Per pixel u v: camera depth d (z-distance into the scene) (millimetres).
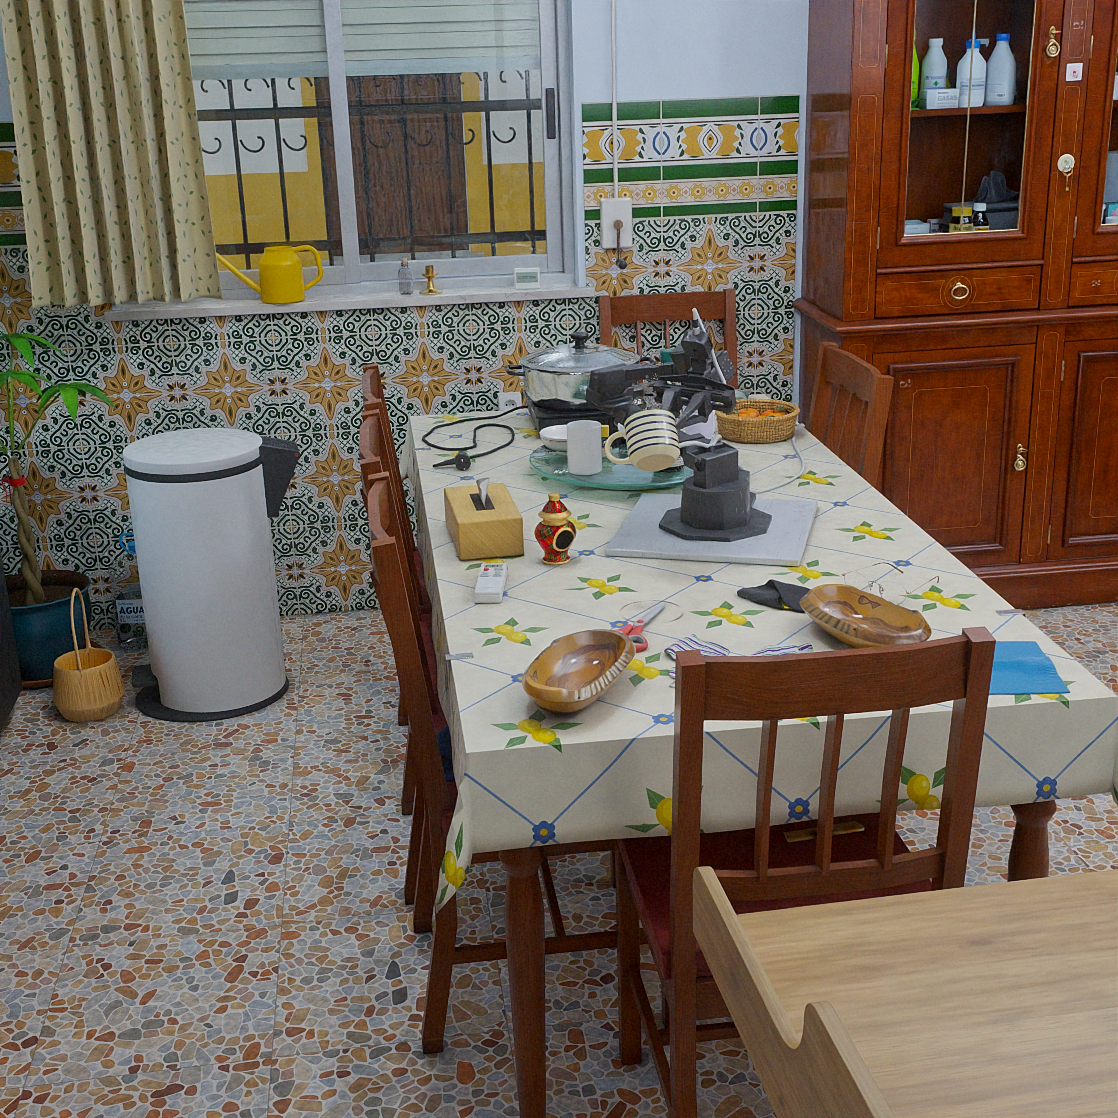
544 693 2076
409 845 3023
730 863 2281
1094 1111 1140
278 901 3079
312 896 3093
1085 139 4042
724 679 1863
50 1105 2520
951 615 2437
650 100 4240
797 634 2379
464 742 2056
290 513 4483
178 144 3983
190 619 3818
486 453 3431
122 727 3879
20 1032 2706
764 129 4309
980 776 2134
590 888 3089
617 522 2942
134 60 3872
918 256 4083
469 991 2773
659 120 4261
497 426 3675
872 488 3103
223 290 4331
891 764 1951
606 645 2267
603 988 2769
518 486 3193
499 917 2999
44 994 2810
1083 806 3352
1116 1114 1086
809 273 4385
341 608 4602
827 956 1554
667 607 2506
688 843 1963
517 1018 2240
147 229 4053
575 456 3116
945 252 4090
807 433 3529
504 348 4410
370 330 4340
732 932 1465
